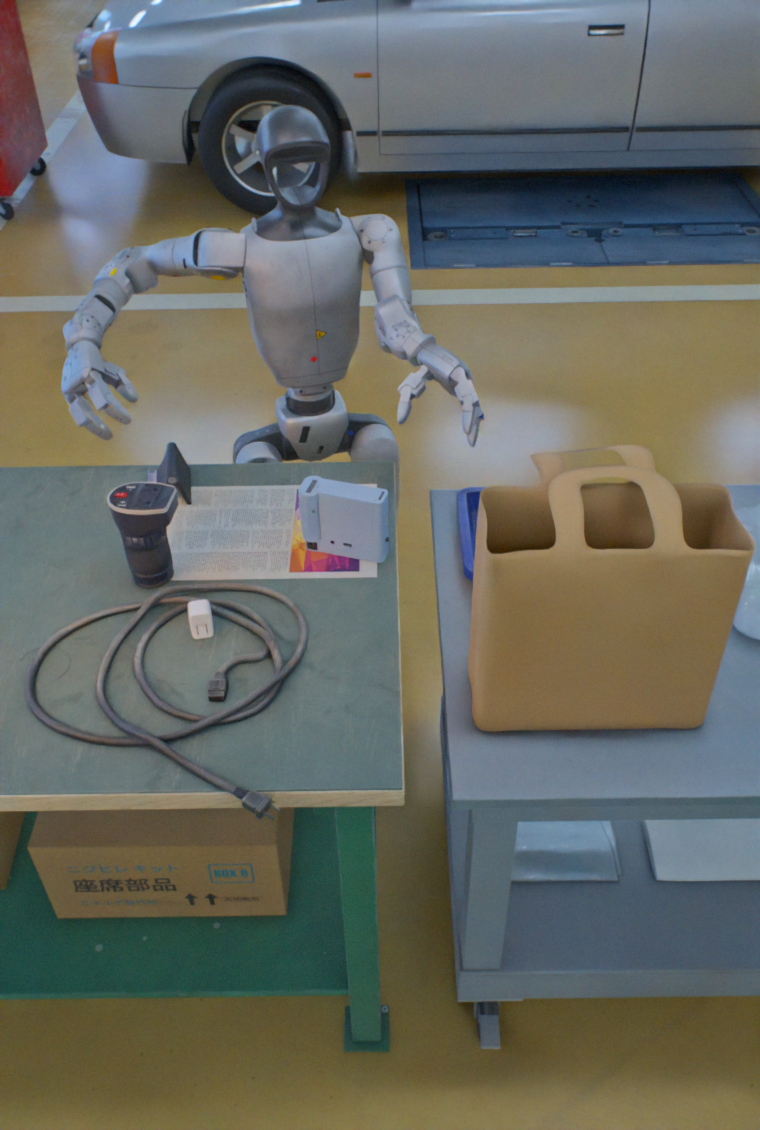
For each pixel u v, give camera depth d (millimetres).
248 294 1754
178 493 1693
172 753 1257
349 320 1809
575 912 1708
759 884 1743
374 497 1482
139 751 1277
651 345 3668
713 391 3420
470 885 1470
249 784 1236
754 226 4528
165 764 1261
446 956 1898
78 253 4363
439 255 4288
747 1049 1759
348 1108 1695
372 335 3759
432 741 2290
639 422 3281
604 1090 1711
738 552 1148
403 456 3154
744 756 1319
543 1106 1693
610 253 4277
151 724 1311
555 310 3889
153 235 4498
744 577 1172
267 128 1594
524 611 1205
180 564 1553
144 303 3985
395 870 2039
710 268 4153
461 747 1337
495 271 4162
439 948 1910
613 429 3252
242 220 4613
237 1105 1702
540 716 1330
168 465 1647
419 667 2465
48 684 1367
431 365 1524
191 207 4742
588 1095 1705
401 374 3538
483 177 4981
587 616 1207
